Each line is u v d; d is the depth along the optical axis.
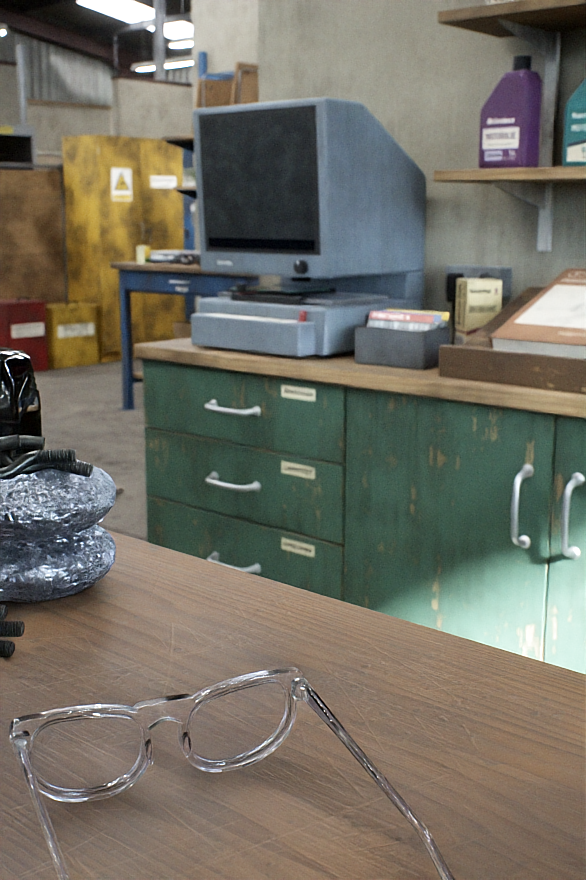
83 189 8.501
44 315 8.188
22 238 8.459
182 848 0.420
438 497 1.964
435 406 1.938
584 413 1.732
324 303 2.228
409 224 2.343
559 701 0.547
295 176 2.164
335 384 2.095
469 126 2.324
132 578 0.731
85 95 21.765
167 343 2.463
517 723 0.524
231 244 2.322
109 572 0.744
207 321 2.330
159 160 8.797
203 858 0.413
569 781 0.470
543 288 2.145
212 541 2.391
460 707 0.541
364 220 2.222
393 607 2.074
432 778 0.472
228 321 2.288
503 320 2.058
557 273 2.240
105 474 0.707
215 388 2.310
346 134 2.141
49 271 8.696
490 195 2.316
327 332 2.182
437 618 2.008
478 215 2.343
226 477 2.329
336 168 2.132
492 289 2.204
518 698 0.551
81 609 0.674
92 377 7.903
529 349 1.865
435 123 2.379
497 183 2.065
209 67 6.746
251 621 0.655
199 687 0.563
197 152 2.336
